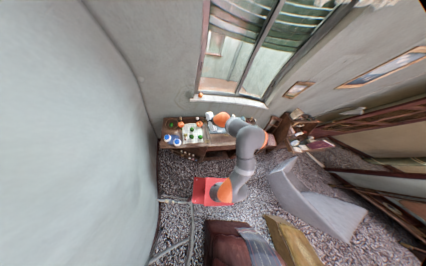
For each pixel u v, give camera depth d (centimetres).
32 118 31.7
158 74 77.2
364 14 70.0
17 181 30.5
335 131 196.2
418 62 115.2
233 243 78.5
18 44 32.7
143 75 73.3
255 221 134.3
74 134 36.8
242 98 135.3
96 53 47.3
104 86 47.1
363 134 281.1
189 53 65.4
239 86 116.5
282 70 96.3
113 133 50.8
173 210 125.8
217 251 73.8
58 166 34.6
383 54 97.5
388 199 185.4
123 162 59.0
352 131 194.7
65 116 35.6
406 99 176.0
